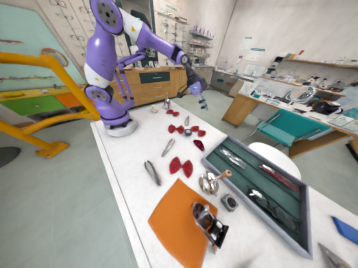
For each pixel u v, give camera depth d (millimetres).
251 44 2691
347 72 1891
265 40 2468
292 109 1279
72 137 1321
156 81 1985
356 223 281
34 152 1102
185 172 326
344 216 291
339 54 1864
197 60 2602
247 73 3068
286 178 360
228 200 264
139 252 197
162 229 225
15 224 690
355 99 3586
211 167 344
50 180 916
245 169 369
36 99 1144
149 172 313
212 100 2995
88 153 1170
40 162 1028
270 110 1555
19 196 805
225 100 3131
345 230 259
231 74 3044
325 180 1272
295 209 285
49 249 628
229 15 2663
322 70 2080
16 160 1015
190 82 318
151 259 193
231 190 310
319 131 843
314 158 1564
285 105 1311
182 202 269
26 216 725
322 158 1586
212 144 458
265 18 2303
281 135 1209
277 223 255
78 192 871
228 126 1984
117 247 666
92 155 1157
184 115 631
